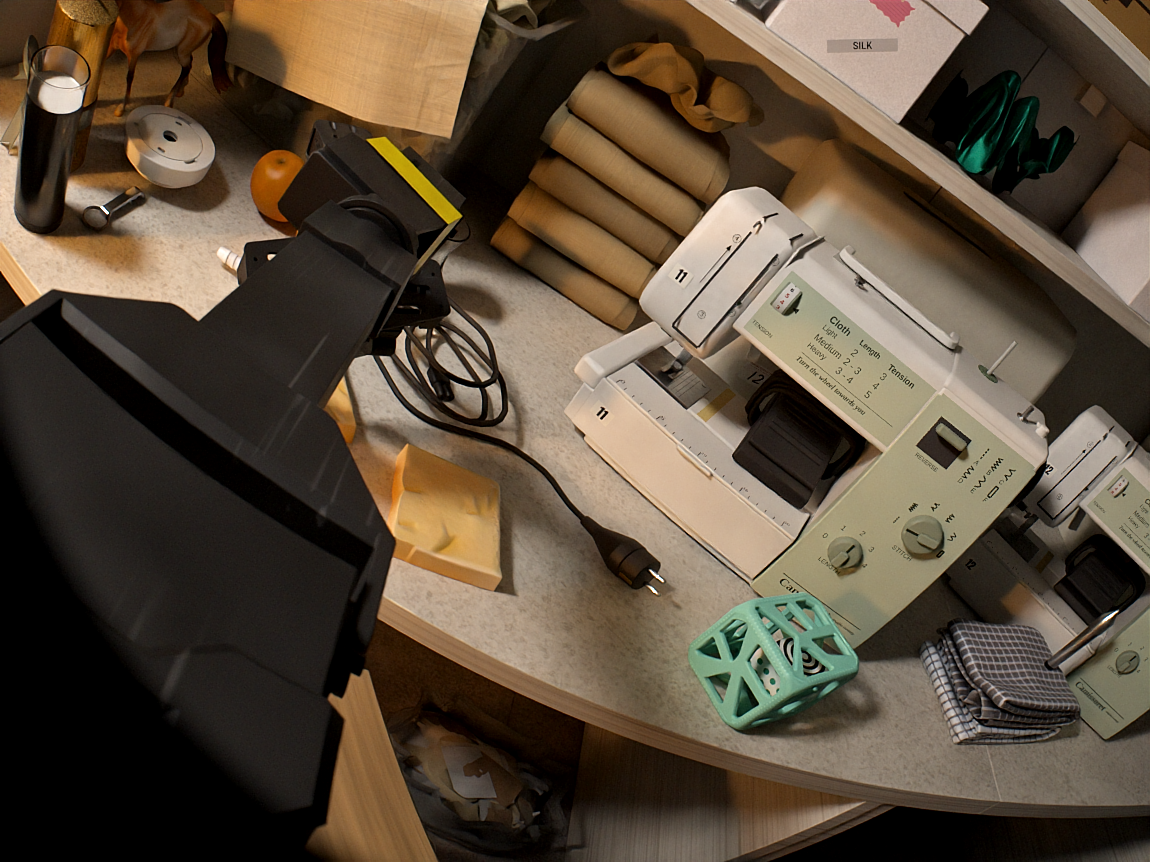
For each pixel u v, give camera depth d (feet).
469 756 2.415
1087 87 3.322
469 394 2.118
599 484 2.162
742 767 1.506
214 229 1.810
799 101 3.361
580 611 1.654
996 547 2.732
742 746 1.507
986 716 1.868
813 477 2.246
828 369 2.104
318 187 0.895
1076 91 3.382
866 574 2.002
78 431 0.263
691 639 1.792
